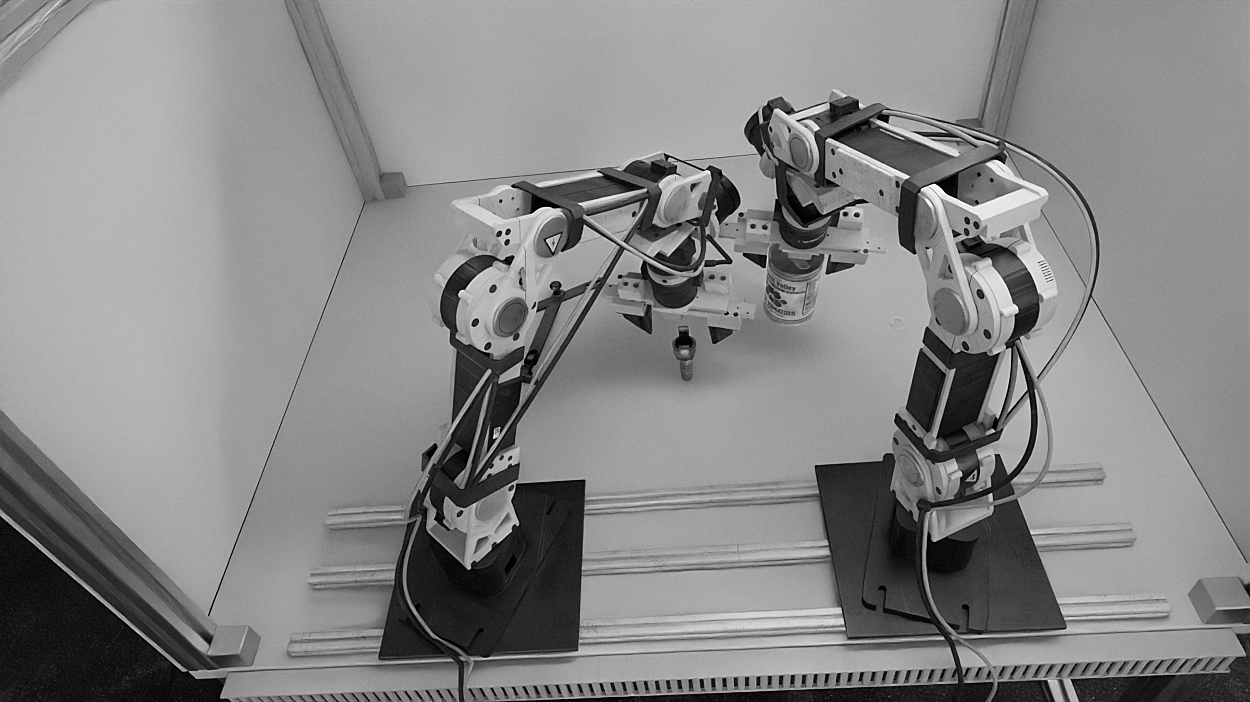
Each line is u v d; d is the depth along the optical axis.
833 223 0.967
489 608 0.948
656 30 1.422
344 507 1.116
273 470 1.176
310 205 1.391
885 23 1.412
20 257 0.776
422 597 0.968
